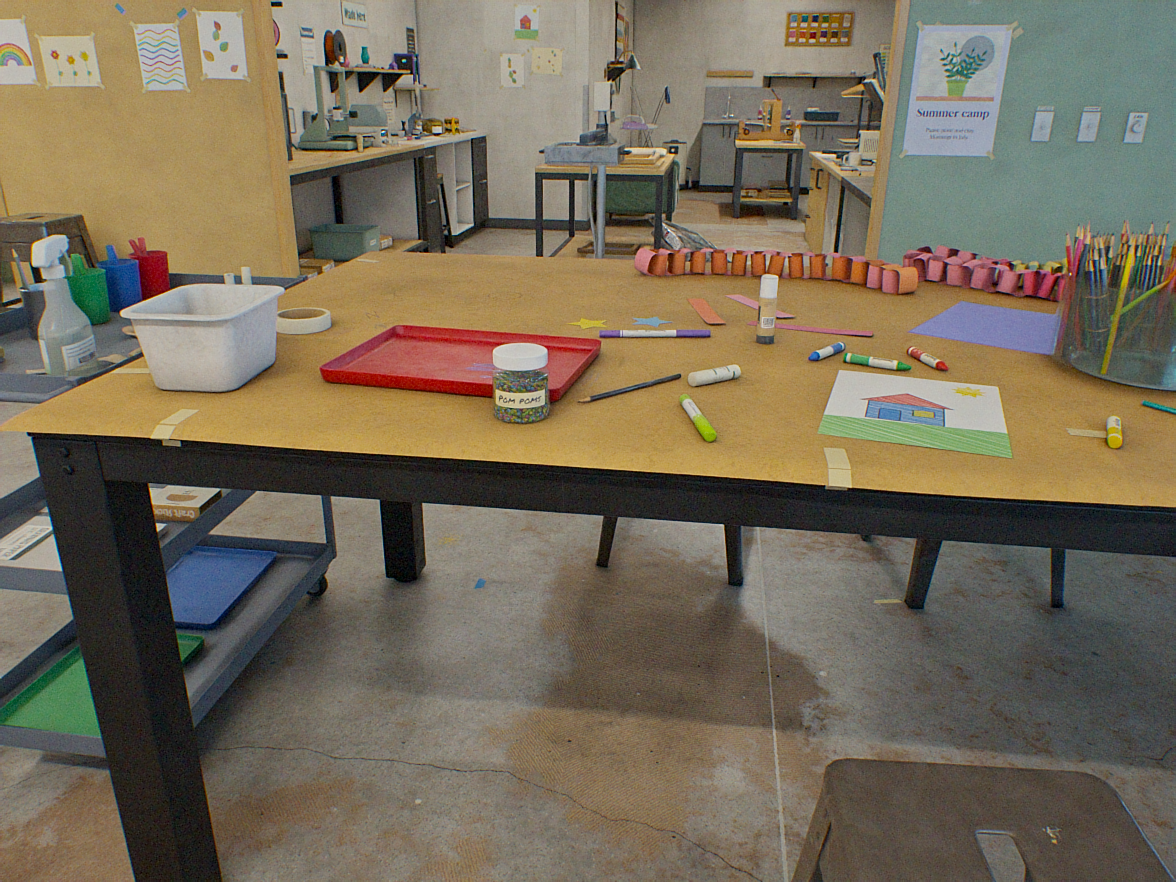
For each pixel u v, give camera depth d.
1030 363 1.368
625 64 9.484
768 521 1.033
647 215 9.687
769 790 1.770
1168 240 3.787
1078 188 3.765
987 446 1.046
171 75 4.145
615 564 2.602
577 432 1.080
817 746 1.889
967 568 2.597
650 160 5.208
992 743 1.902
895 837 0.876
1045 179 3.771
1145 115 3.626
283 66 5.732
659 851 1.626
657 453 1.022
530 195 8.554
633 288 1.852
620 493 1.048
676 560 2.627
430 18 8.109
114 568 1.195
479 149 8.149
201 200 4.345
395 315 1.622
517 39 8.066
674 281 1.926
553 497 1.062
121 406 1.155
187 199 4.353
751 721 1.962
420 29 8.155
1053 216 3.818
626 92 11.389
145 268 2.064
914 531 1.012
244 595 2.235
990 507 0.988
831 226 6.464
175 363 1.188
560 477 1.051
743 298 1.771
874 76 7.207
